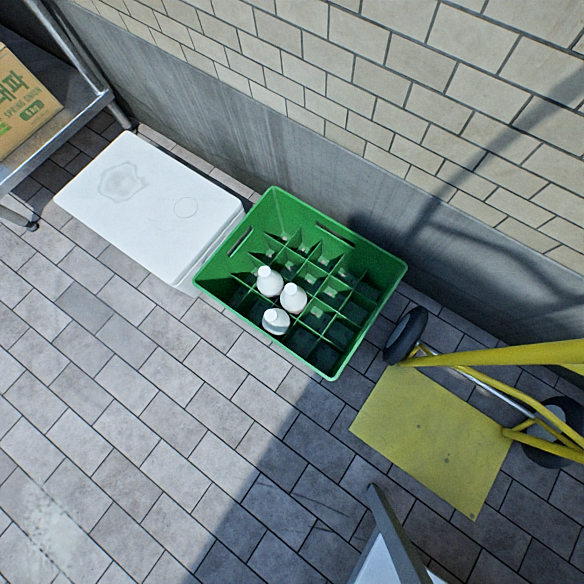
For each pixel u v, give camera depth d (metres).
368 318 0.863
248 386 0.934
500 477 0.850
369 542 0.651
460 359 0.525
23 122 0.947
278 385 0.933
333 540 0.814
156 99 0.978
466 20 0.344
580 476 0.848
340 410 0.909
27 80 0.900
